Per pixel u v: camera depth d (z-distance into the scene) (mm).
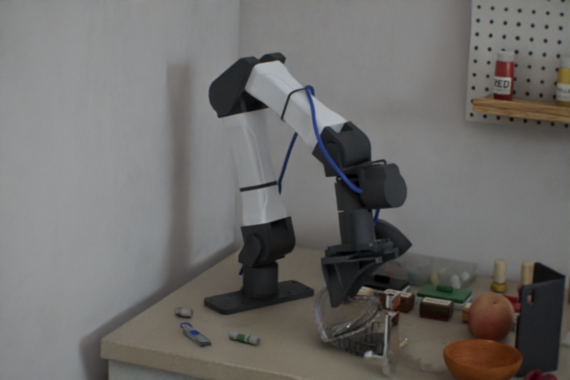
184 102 2725
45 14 2241
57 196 2347
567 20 2612
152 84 2597
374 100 2830
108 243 2526
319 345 2438
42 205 2309
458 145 2786
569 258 2755
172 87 2671
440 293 2644
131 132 2549
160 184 2679
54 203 2342
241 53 2916
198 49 2749
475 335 2467
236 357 2376
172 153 2707
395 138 2832
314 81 2869
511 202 2773
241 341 2444
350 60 2830
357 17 2803
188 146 2766
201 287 2696
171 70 2658
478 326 2450
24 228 2269
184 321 2525
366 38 2806
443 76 2765
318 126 2426
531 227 2769
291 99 2469
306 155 2914
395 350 2327
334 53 2839
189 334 2451
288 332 2491
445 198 2822
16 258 2259
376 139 2848
